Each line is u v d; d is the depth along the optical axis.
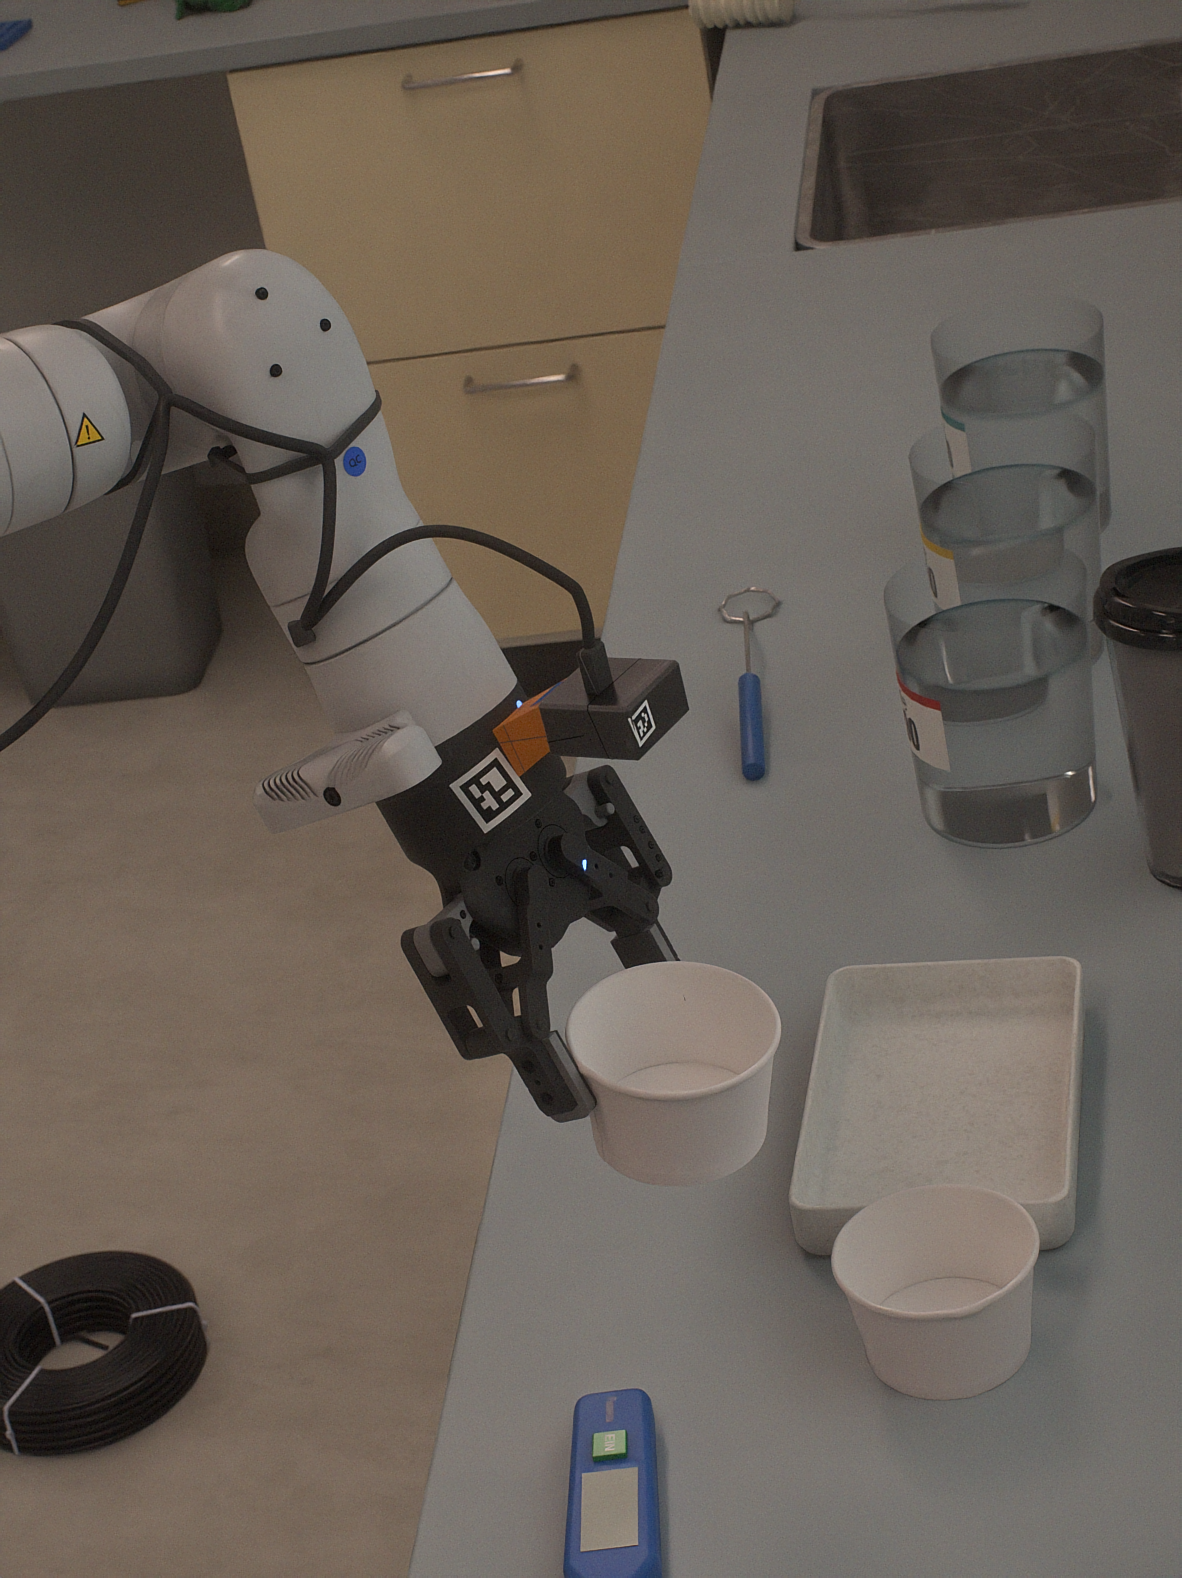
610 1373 1.383
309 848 3.699
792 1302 1.405
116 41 3.556
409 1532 2.640
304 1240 3.024
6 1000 3.514
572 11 3.408
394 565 1.197
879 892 1.693
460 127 3.500
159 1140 3.217
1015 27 3.014
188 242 4.254
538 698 1.211
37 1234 3.109
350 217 3.567
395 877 3.604
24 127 4.195
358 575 1.180
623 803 1.298
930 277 2.479
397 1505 2.672
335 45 3.455
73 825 3.852
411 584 1.201
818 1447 1.319
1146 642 1.556
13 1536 2.724
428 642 1.202
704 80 3.444
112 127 4.182
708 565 2.089
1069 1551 1.242
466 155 3.516
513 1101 1.580
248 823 3.779
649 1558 1.254
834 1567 1.256
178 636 4.077
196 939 3.559
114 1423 2.802
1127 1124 1.477
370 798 1.174
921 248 2.539
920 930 1.654
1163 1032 1.536
